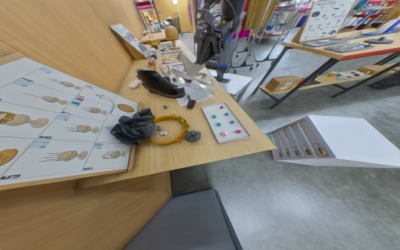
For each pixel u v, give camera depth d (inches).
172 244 12.30
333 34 36.28
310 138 27.89
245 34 82.39
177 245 11.99
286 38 152.97
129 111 15.98
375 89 61.88
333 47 29.62
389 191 30.92
